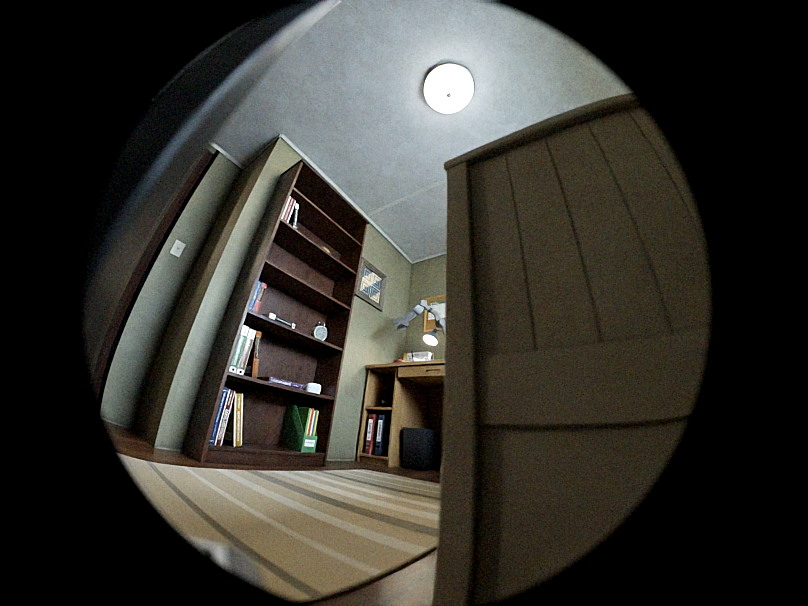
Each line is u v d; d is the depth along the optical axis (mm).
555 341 329
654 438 231
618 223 338
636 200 333
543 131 465
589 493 245
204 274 1581
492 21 1242
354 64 1545
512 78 1522
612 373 275
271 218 1651
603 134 400
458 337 392
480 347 382
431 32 1348
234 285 1542
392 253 3062
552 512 256
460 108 1672
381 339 2612
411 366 2091
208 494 624
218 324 1429
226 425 1229
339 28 1353
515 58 1412
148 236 127
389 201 2576
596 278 329
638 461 231
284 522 547
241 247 1616
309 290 1738
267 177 1850
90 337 92
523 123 1776
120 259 106
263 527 495
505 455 308
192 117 131
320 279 2092
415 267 3343
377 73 1588
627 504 218
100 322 100
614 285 313
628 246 320
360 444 2078
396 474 1552
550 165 438
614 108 397
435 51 1442
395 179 2343
